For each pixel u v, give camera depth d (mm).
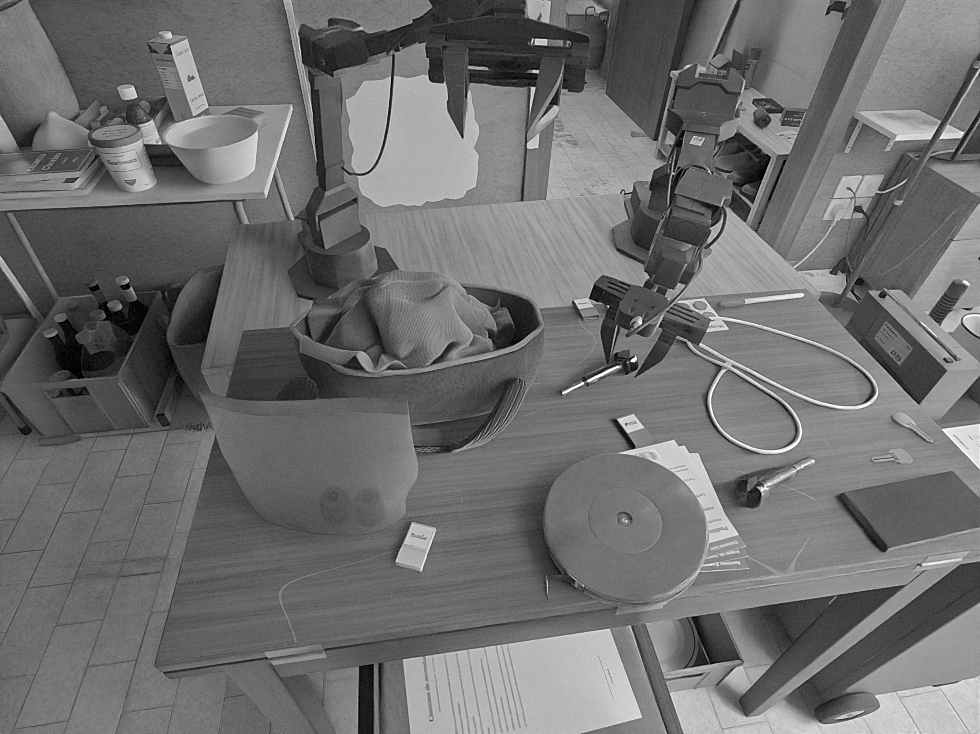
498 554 569
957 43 1724
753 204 2277
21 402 1493
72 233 1728
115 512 1430
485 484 630
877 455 673
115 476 1510
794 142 1995
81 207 1154
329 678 1159
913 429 703
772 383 755
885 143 1932
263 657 507
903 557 577
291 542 573
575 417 707
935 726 1119
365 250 1034
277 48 1465
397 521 593
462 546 574
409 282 646
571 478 608
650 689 738
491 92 1621
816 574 568
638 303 609
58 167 1107
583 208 1319
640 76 3359
